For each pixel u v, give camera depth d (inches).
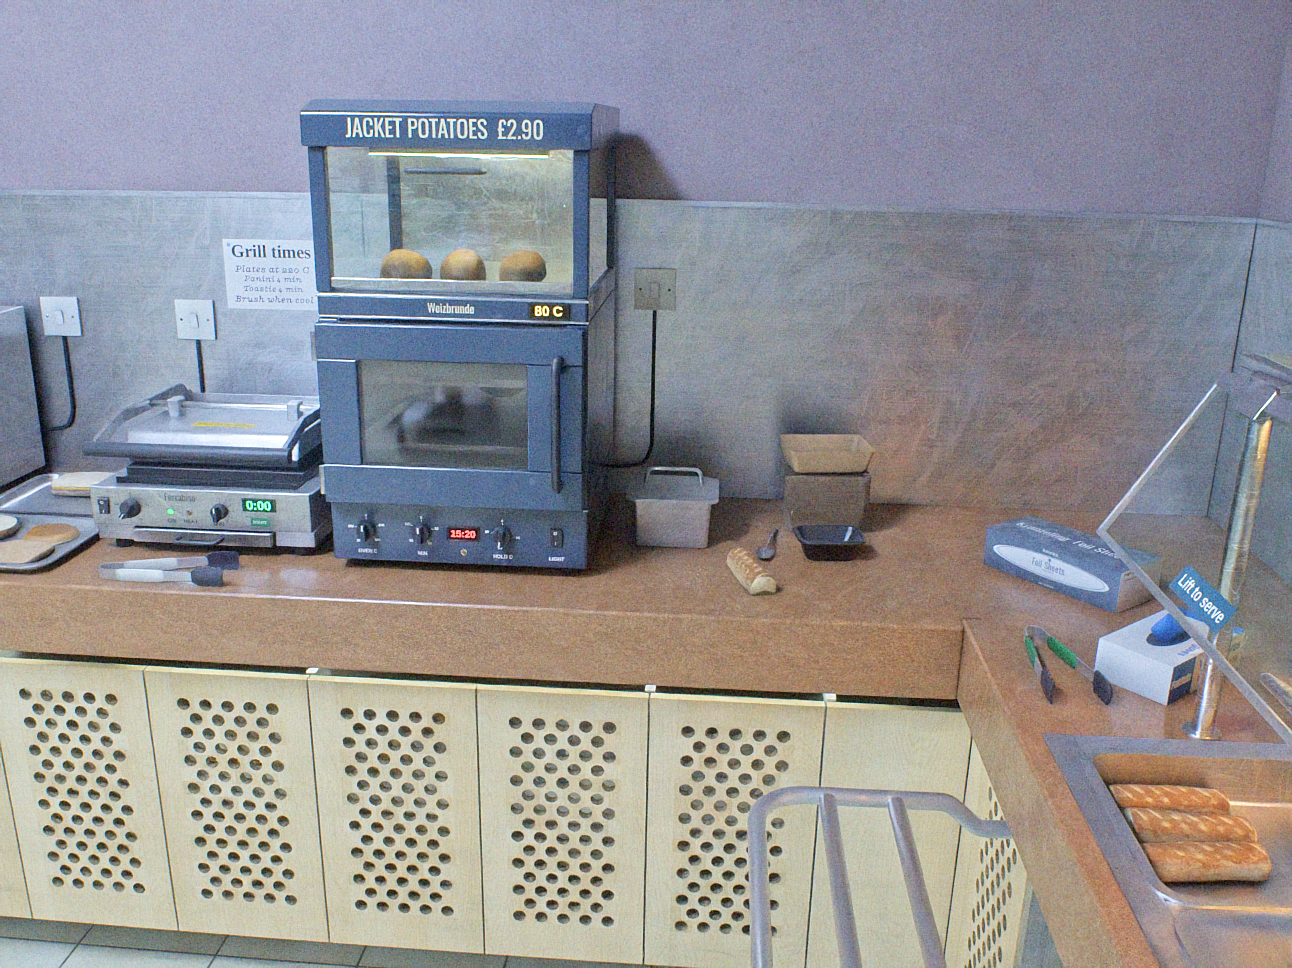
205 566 80.95
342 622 76.42
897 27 86.45
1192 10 84.54
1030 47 86.18
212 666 105.65
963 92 87.51
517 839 83.00
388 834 83.34
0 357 93.79
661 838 81.77
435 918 85.31
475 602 75.80
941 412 95.01
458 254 76.36
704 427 96.84
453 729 80.29
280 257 94.95
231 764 82.91
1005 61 86.61
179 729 81.94
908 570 82.81
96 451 79.33
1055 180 88.96
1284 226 83.86
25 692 82.73
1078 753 58.21
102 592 77.06
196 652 77.92
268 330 96.99
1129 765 58.08
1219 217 88.61
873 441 96.17
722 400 96.03
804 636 74.33
